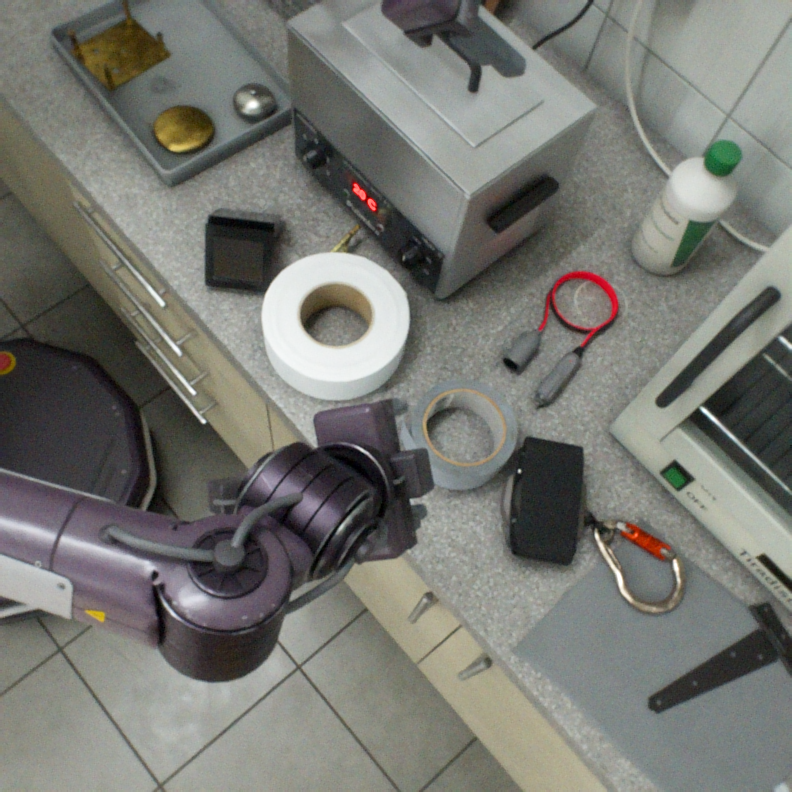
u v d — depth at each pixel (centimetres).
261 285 94.2
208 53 108.1
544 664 82.6
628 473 91.1
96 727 160.6
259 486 47.5
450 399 89.8
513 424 87.3
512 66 62.0
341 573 48.3
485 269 99.5
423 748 163.8
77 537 42.0
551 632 83.8
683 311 99.4
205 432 184.8
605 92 111.4
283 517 47.1
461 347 95.3
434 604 110.7
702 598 86.4
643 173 106.8
